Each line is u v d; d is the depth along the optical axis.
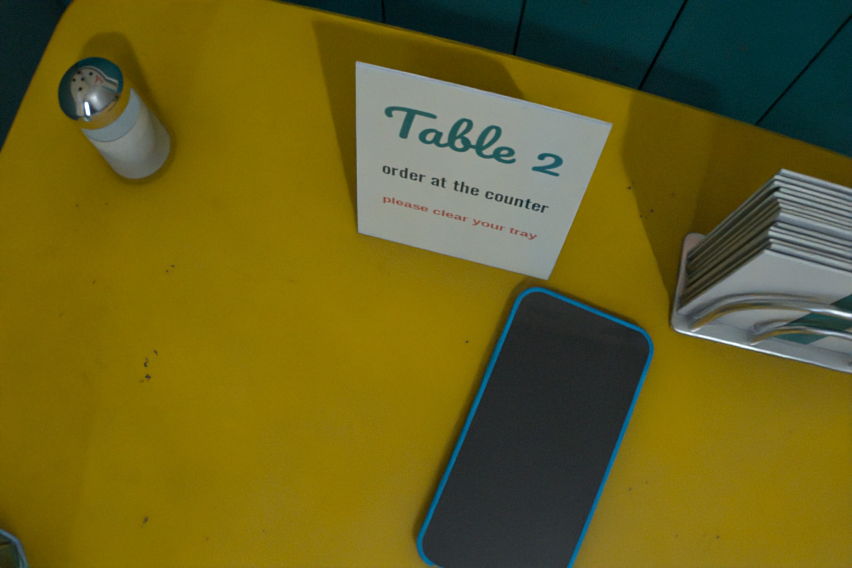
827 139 0.922
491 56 0.452
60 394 0.405
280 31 0.454
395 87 0.318
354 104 0.444
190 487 0.395
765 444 0.404
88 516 0.390
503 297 0.420
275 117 0.441
